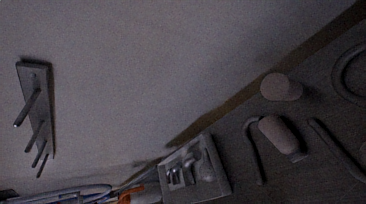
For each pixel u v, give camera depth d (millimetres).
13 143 486
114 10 238
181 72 397
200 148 644
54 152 614
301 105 376
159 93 451
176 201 749
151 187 1048
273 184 412
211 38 328
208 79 451
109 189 1162
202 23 293
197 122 717
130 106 471
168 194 791
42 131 436
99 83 359
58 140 540
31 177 800
